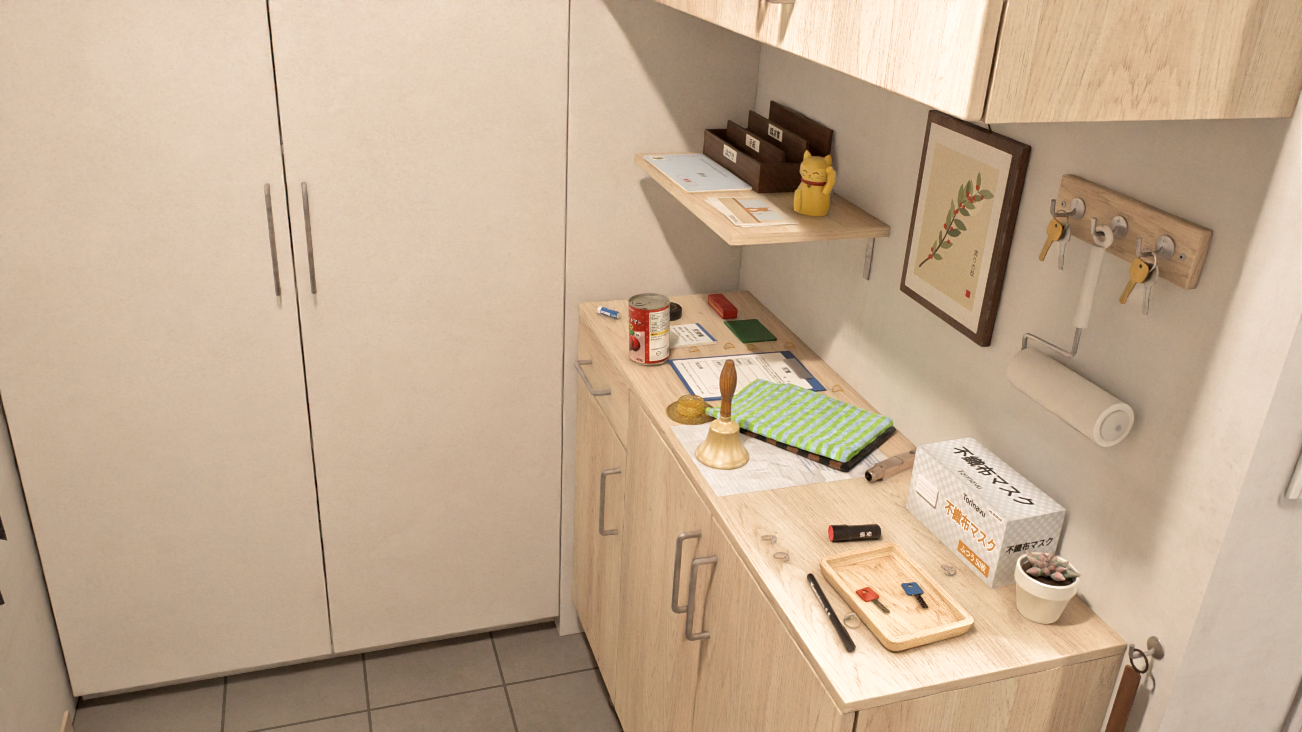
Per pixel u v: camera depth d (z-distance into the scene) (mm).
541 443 2260
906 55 918
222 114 1780
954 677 1145
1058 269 1274
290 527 2153
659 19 1951
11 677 1818
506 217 2019
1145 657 1161
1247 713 1227
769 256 2085
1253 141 996
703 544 1488
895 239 1626
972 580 1309
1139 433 1169
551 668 2403
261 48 1756
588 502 2154
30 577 1979
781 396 1702
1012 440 1389
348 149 1871
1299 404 1017
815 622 1218
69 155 1732
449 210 1977
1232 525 1065
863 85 1678
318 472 2121
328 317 1990
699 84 2030
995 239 1359
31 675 1931
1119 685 1199
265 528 2136
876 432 1610
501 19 1860
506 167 1977
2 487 1862
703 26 1983
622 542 1926
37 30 1643
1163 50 877
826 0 1047
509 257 2056
